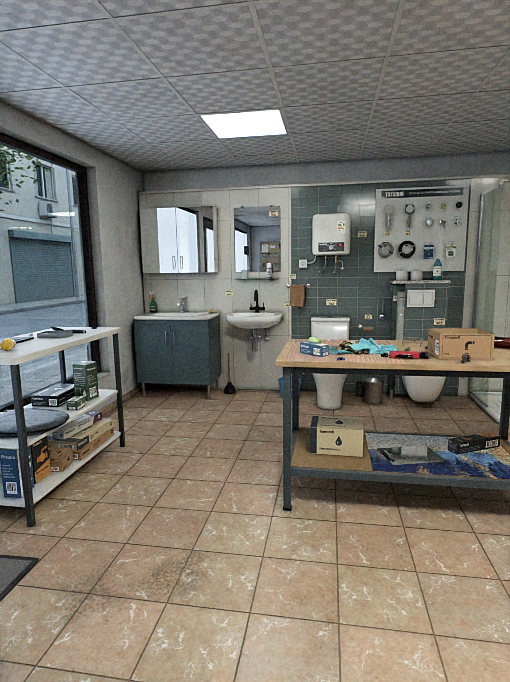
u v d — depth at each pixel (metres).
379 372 2.196
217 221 4.557
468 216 4.147
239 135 3.515
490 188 4.078
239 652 1.517
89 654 1.519
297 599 1.755
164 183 4.747
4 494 2.348
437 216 4.176
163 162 4.374
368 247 4.345
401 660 1.476
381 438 2.748
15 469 2.317
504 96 2.791
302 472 2.352
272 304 4.600
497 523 2.247
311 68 2.354
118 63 2.261
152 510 2.419
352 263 4.396
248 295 4.628
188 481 2.743
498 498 2.486
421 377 3.767
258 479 2.754
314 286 4.496
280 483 2.699
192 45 2.091
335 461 2.441
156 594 1.794
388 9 1.822
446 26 1.959
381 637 1.569
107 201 4.032
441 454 2.503
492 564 1.941
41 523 2.312
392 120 3.216
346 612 1.685
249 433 3.522
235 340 4.731
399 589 1.800
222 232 4.566
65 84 2.505
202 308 4.736
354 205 4.304
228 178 4.623
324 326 4.363
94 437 2.972
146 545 2.115
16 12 1.802
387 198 4.226
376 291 4.400
